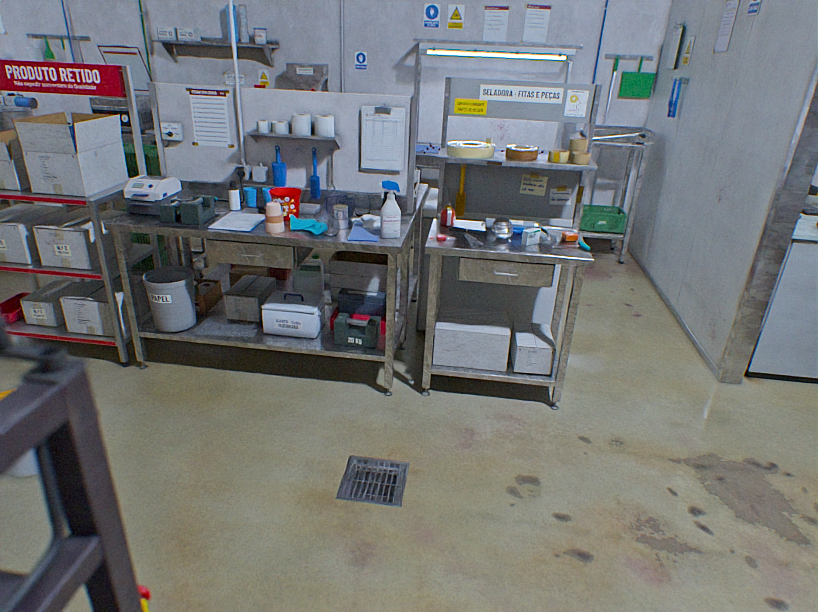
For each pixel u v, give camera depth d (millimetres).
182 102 3069
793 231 2880
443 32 5136
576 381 3238
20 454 624
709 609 1939
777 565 2118
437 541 2159
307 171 3138
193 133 3134
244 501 2307
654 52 4978
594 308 4162
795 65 2798
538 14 4972
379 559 2074
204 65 5542
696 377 3328
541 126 5361
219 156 3169
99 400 2896
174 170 3240
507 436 2757
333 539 2149
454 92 2791
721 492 2460
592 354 3532
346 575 2006
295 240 2696
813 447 2770
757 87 3166
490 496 2385
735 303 3190
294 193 3008
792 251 2994
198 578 1972
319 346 3007
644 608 1933
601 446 2715
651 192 4886
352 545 2127
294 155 3110
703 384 3261
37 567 714
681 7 4554
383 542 2145
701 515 2333
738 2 3496
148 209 2907
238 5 5271
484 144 2768
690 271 3874
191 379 3104
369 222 2883
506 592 1969
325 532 2178
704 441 2780
